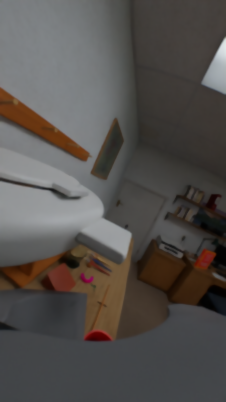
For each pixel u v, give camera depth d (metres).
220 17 0.383
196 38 0.452
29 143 0.416
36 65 0.282
